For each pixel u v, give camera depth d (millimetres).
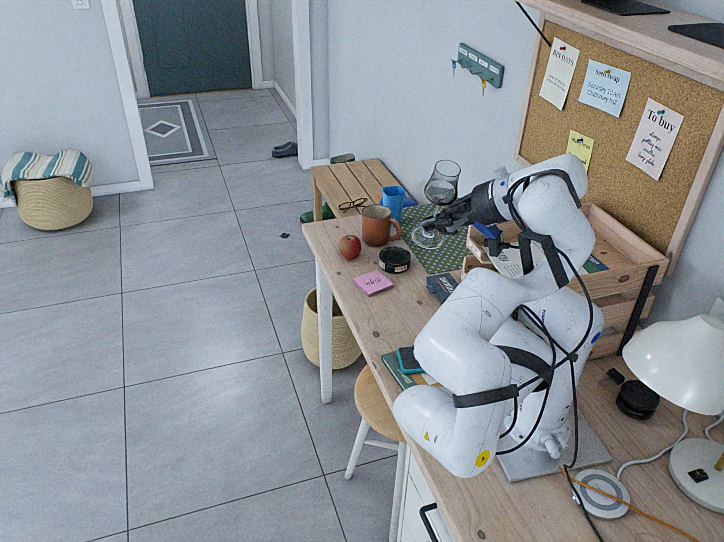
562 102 1466
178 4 4400
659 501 1026
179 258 2883
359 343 1354
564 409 1059
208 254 2918
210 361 2313
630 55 1240
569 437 1123
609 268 1264
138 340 2399
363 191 2548
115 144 3252
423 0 2123
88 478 1872
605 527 983
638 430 1153
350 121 3189
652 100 1204
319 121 3580
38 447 1962
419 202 2479
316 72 3404
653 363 763
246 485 1868
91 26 2899
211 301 2618
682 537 973
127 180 3387
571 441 1116
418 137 2373
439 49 2072
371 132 2898
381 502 1832
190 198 3376
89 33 2912
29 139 3091
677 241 1200
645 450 1114
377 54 2642
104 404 2121
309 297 2239
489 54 1773
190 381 2223
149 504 1804
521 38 1608
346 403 2157
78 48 2933
